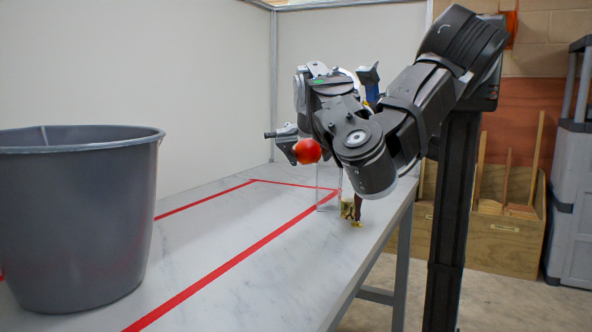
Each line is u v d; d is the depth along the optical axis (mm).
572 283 2154
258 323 573
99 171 529
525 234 2228
